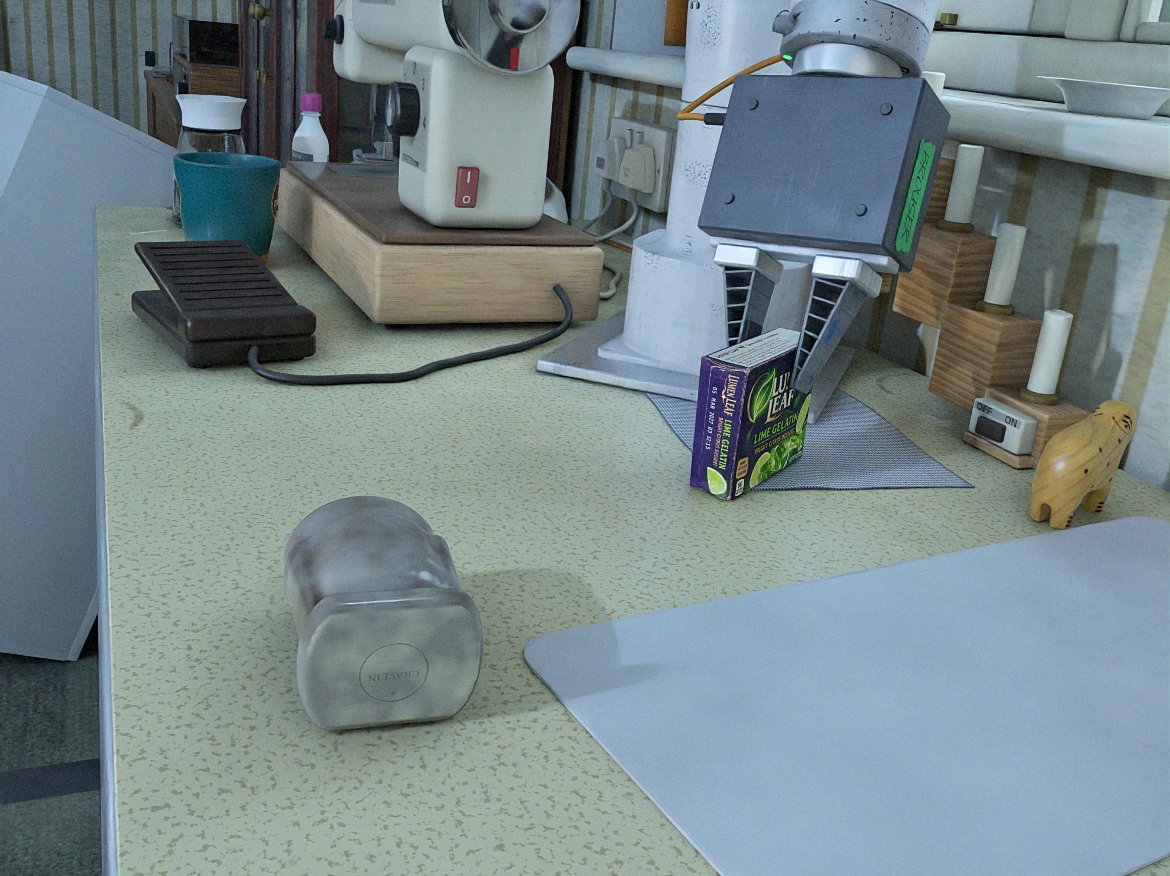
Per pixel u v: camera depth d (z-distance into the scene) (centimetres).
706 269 75.0
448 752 36.8
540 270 86.4
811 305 60.1
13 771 147.8
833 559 53.5
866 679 43.2
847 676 43.2
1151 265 69.7
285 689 39.3
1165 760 39.9
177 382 68.7
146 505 52.1
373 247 81.7
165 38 390.1
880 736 39.6
